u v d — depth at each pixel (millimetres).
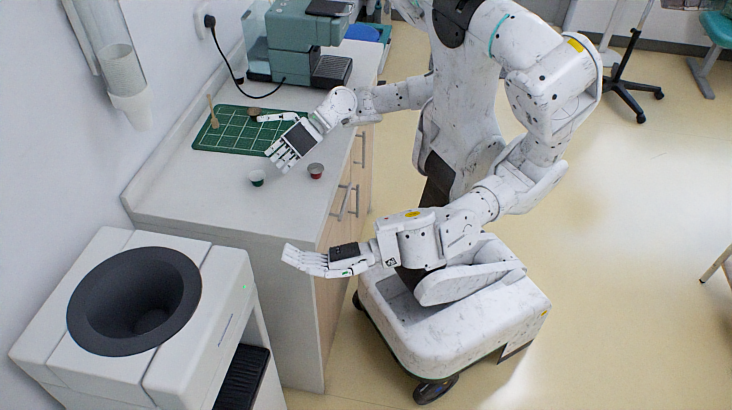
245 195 1228
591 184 2615
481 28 870
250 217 1178
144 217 1186
